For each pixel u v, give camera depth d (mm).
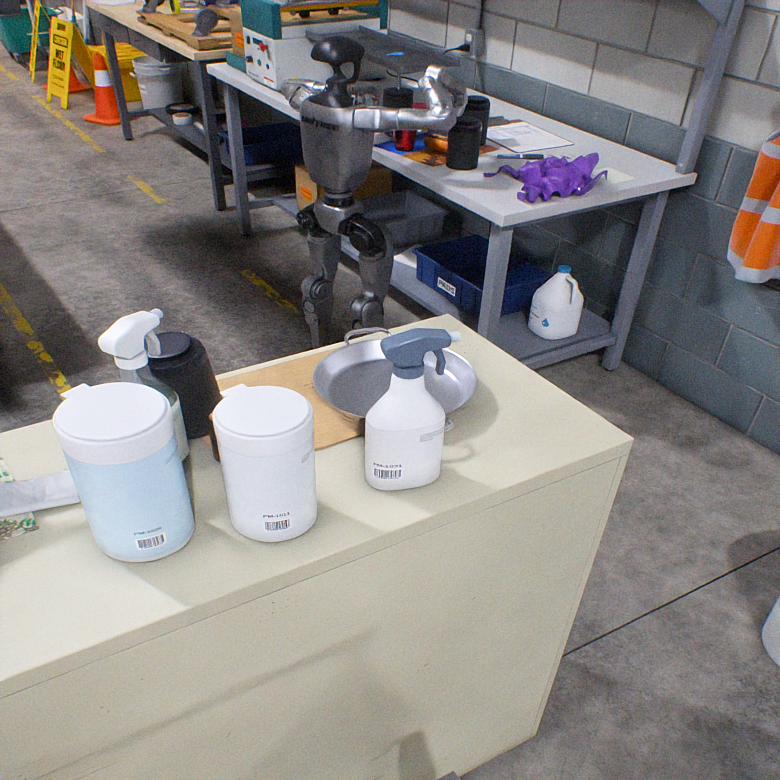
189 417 1168
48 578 984
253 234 4111
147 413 895
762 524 2497
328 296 2990
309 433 949
